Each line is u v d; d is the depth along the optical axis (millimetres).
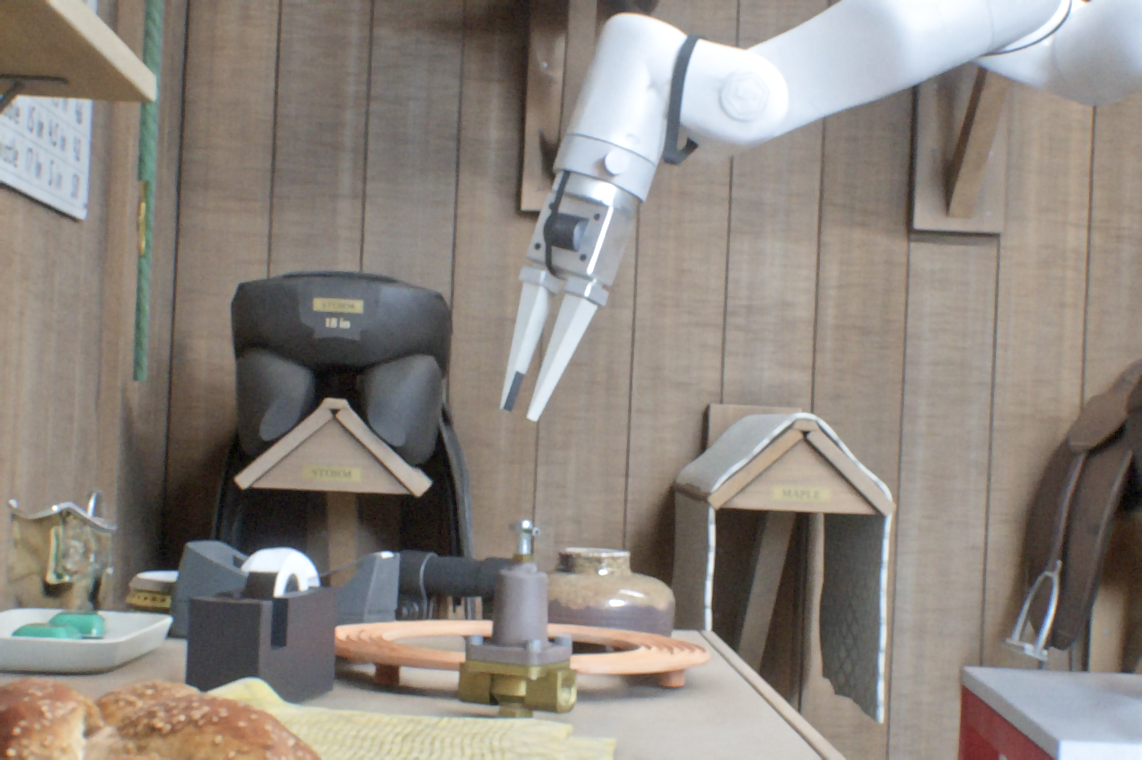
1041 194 3250
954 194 3173
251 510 3128
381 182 3203
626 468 3229
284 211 3196
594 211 1599
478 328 3208
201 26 3193
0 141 2005
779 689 3192
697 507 2874
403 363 2675
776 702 1266
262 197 3195
